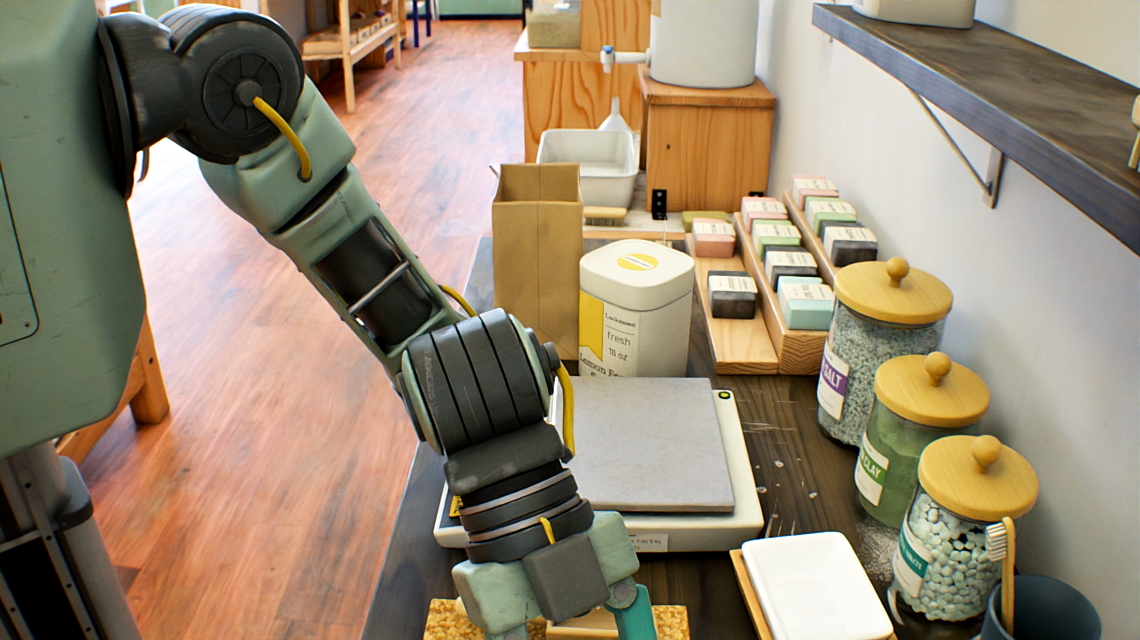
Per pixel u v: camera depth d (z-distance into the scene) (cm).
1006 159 72.0
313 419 245.4
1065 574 58.9
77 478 74.1
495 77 668.2
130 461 224.0
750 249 114.9
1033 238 67.1
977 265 78.5
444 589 66.7
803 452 82.9
